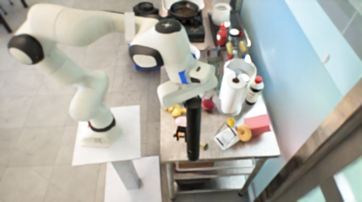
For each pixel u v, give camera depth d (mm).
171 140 1321
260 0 2180
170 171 1426
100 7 3631
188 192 1847
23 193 1946
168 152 1276
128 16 743
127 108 1422
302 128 2328
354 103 751
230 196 1951
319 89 2669
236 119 1411
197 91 800
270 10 1809
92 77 1013
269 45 1966
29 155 2148
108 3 3702
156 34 616
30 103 2504
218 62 1674
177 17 1780
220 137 1316
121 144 1276
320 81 2747
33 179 2016
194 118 835
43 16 682
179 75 695
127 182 1811
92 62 2893
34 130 2306
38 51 747
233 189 1857
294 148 2209
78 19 683
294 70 2081
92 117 1008
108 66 2854
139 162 2108
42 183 1996
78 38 697
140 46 656
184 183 1836
